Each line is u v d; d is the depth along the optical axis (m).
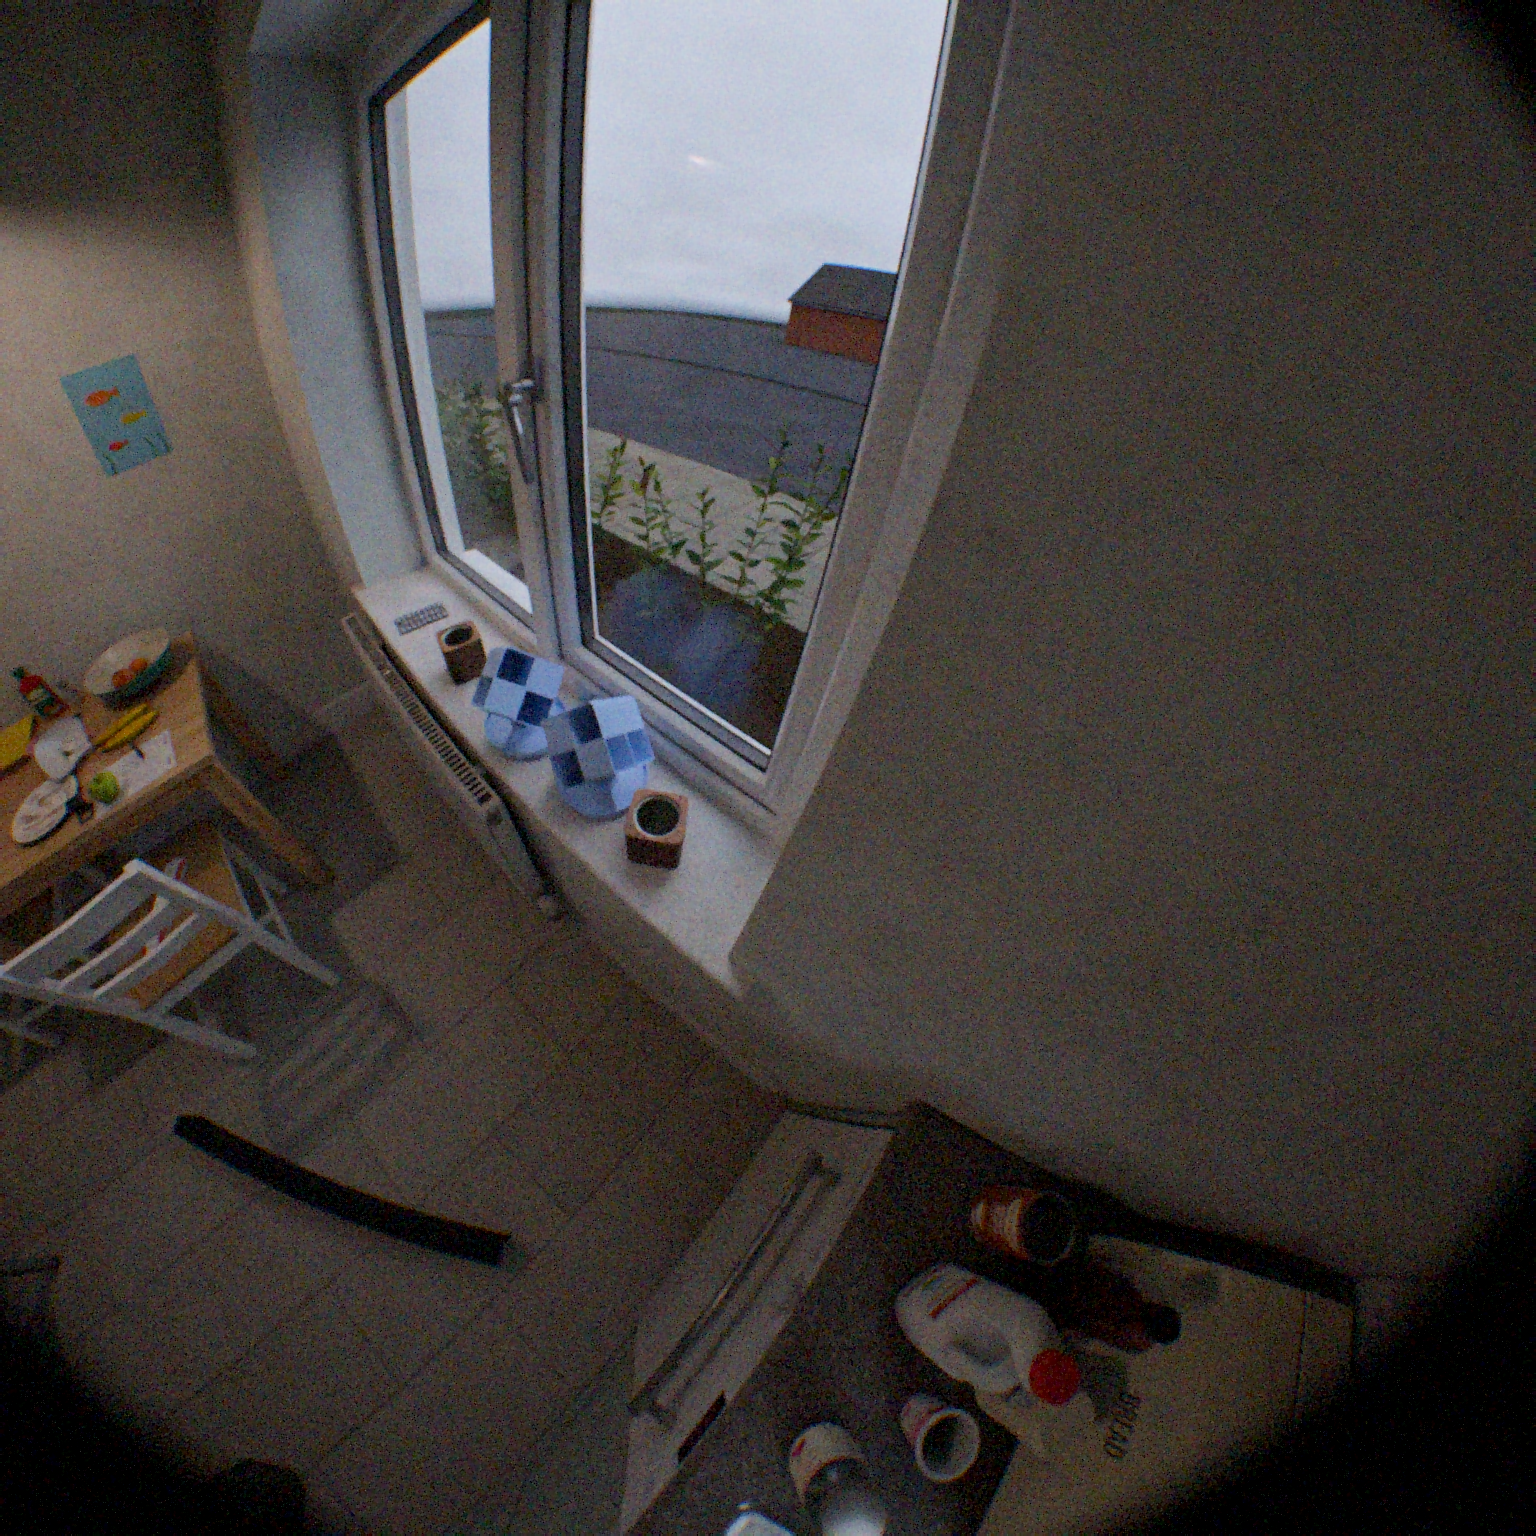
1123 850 0.153
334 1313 0.392
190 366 0.823
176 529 0.966
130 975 0.501
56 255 0.430
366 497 0.938
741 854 0.648
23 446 0.535
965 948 0.244
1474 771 0.051
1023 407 0.117
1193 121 0.053
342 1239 0.529
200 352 0.829
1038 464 0.122
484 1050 0.989
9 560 0.579
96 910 0.428
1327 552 0.074
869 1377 0.183
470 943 1.217
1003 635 0.154
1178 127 0.056
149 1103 0.569
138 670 0.888
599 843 0.637
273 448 1.129
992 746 0.177
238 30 0.304
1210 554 0.098
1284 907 0.108
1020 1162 0.347
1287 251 0.054
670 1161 0.840
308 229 0.566
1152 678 0.123
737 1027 0.764
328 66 0.414
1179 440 0.093
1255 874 0.114
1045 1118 0.281
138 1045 0.662
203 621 1.131
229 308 0.836
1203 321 0.075
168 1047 0.699
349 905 1.213
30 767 0.596
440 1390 0.329
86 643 0.817
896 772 0.218
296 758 1.586
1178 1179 0.199
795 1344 0.215
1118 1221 0.265
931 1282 0.242
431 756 0.936
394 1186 0.665
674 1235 0.697
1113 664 0.131
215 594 1.139
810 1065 0.616
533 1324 0.491
